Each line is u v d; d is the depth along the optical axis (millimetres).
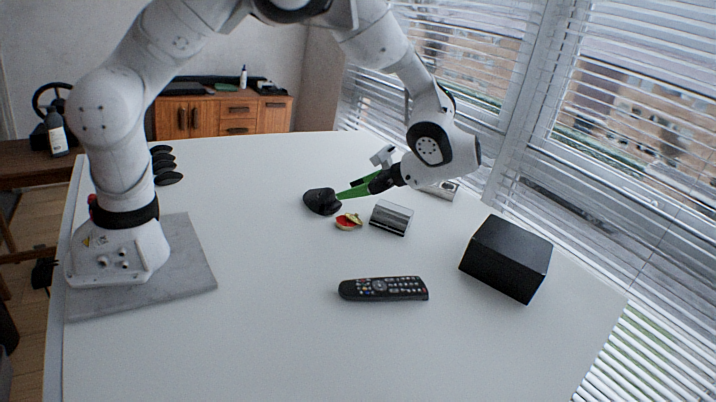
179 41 430
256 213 880
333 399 467
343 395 476
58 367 385
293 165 1198
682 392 833
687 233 877
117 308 499
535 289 716
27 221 1524
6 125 1509
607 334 682
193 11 440
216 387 440
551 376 558
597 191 1045
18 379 838
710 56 703
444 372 545
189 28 426
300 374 495
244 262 702
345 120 2285
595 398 1172
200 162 1080
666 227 934
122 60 453
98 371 401
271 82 2266
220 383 448
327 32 2263
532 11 1128
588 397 1128
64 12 1473
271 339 544
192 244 692
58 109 1247
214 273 652
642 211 1000
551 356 605
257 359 502
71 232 644
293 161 1230
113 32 1699
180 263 632
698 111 749
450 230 1000
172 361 457
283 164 1190
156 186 892
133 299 522
